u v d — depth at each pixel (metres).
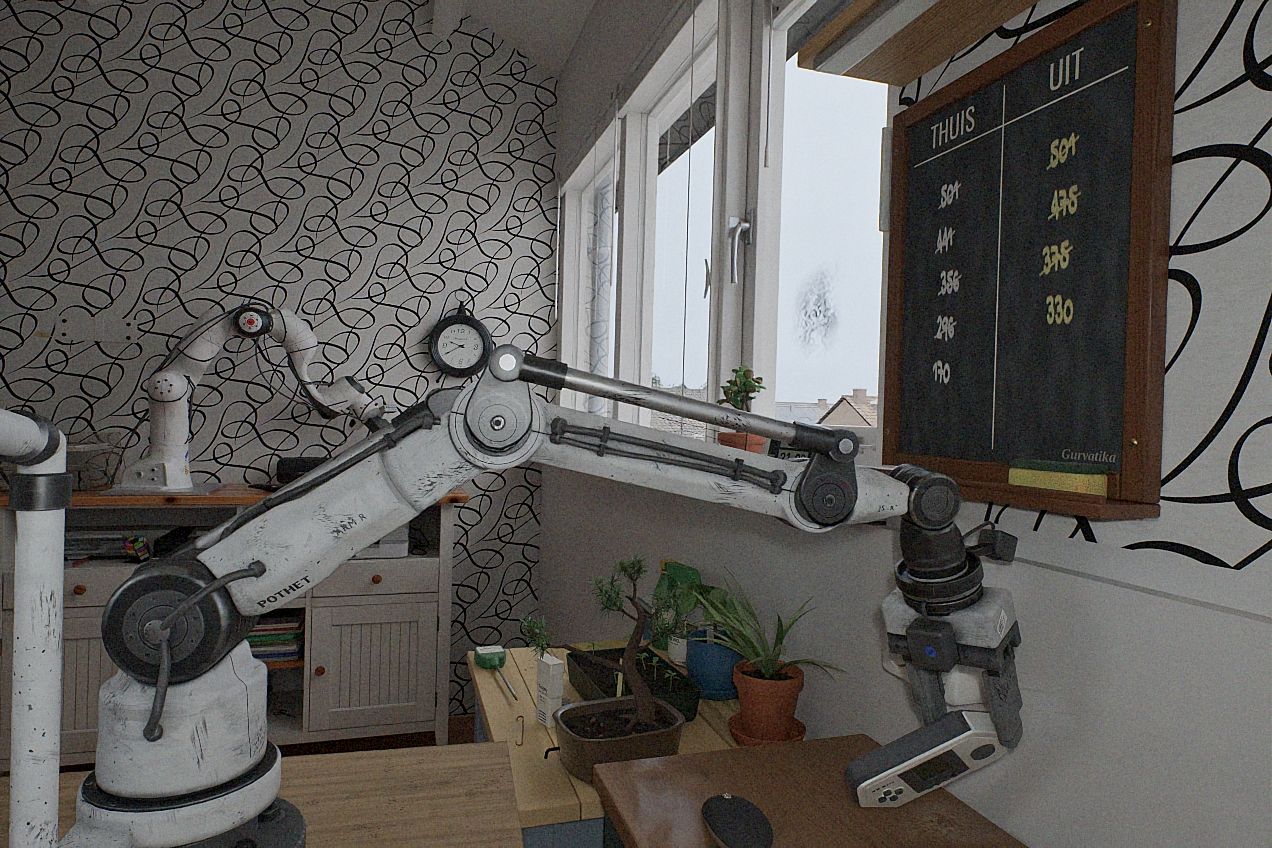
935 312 0.893
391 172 3.021
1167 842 0.604
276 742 2.520
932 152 0.905
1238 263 0.582
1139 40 0.644
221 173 2.839
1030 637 0.738
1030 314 0.759
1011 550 0.681
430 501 0.570
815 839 0.722
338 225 2.965
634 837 0.717
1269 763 0.535
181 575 0.496
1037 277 0.752
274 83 2.888
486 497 3.156
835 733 1.056
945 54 0.886
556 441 0.548
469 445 0.538
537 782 0.941
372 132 2.997
